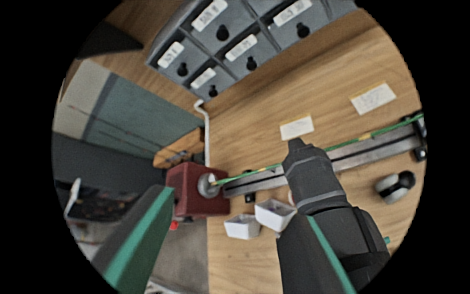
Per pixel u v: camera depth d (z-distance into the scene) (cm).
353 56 41.0
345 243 11.1
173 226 35.3
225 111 69.5
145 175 108.1
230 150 60.5
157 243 5.2
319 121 42.6
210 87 41.6
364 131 34.9
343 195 14.9
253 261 42.2
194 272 168.5
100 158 88.8
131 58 43.6
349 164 32.3
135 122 74.1
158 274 207.5
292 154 19.2
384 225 27.5
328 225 12.8
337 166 33.7
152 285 184.9
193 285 163.6
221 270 47.4
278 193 43.9
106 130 77.1
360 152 31.6
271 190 45.5
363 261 9.7
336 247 11.2
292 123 47.3
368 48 38.7
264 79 56.0
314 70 47.9
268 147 50.3
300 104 47.7
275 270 37.9
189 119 76.2
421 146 24.1
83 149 82.5
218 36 27.4
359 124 36.0
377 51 36.9
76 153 78.8
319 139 41.2
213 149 67.0
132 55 42.8
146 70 48.1
